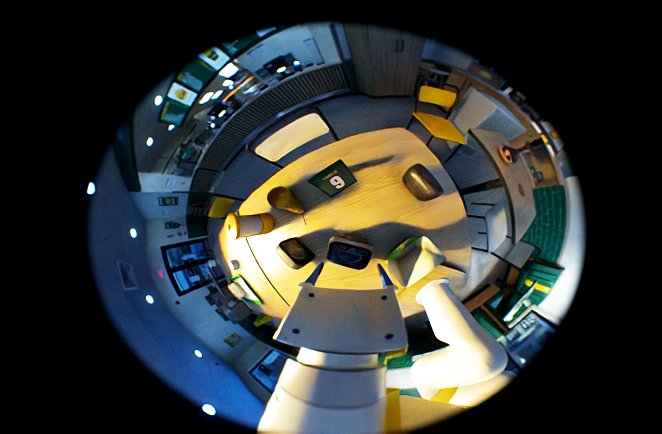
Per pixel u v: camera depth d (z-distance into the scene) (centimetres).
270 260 37.5
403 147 20.1
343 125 83.6
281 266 36.3
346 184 25.4
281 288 39.1
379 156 22.9
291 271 35.4
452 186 18.1
